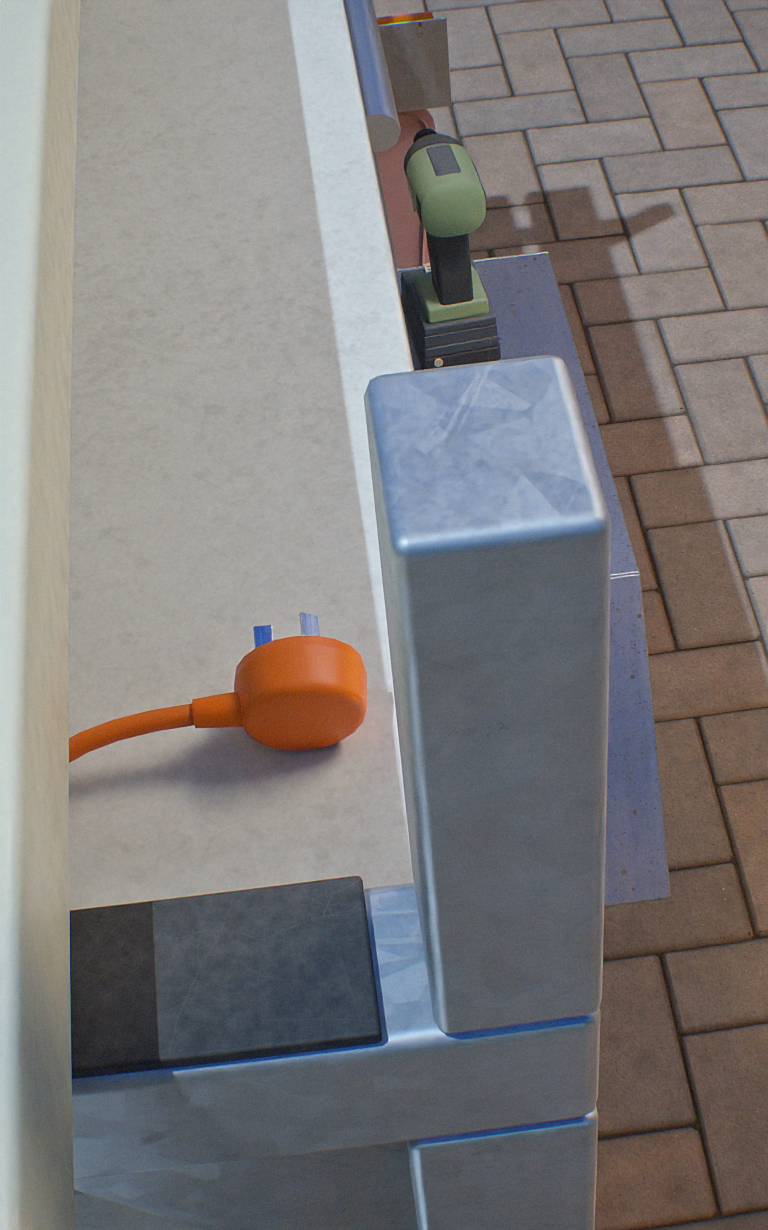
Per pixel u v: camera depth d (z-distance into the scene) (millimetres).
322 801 618
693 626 2616
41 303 463
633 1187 2059
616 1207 2043
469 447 292
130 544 705
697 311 3081
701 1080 2141
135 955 385
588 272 3167
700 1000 2215
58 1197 329
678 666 2568
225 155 876
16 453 416
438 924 344
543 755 314
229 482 724
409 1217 460
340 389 756
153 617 679
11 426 422
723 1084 2136
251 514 711
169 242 832
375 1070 376
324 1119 388
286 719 613
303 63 927
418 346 1950
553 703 305
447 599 287
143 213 849
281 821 614
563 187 3340
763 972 2233
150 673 661
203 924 389
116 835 614
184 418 751
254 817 616
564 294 3132
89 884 602
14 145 500
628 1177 2068
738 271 3143
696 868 2346
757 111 3470
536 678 301
